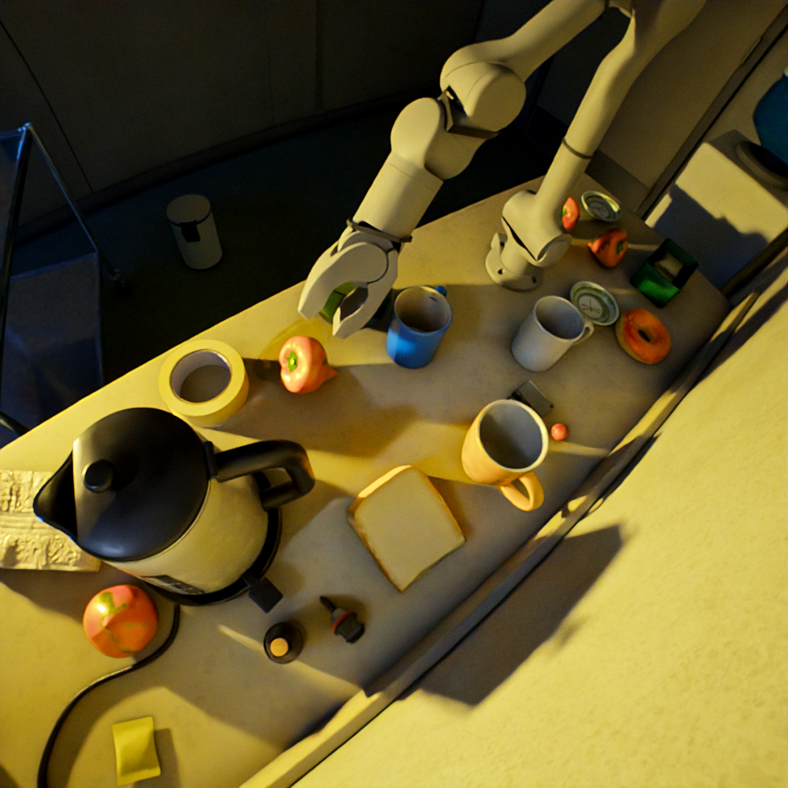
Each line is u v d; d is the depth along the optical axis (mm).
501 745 190
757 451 252
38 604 404
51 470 472
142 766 352
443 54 2388
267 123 2076
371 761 274
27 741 347
